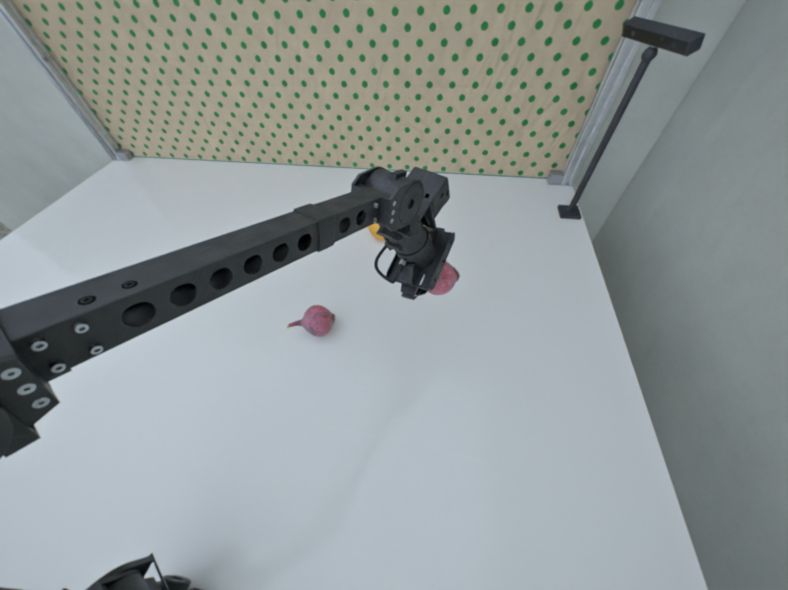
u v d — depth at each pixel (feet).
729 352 2.230
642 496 1.668
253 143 3.952
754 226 2.152
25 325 0.510
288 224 0.894
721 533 2.144
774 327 1.958
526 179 3.612
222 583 1.534
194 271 0.681
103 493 1.808
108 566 1.598
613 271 3.790
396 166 3.830
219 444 1.945
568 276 2.658
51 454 1.959
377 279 2.749
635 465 1.759
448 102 3.166
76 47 3.431
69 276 2.977
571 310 2.439
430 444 1.883
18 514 1.763
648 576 1.472
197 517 1.711
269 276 2.840
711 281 2.438
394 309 2.533
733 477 2.106
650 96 2.987
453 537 1.600
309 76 3.219
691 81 2.846
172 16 3.029
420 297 2.597
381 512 1.682
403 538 1.608
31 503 1.794
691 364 2.536
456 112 3.225
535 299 2.524
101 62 3.509
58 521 1.732
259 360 2.302
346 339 2.378
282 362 2.282
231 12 2.914
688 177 2.785
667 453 2.678
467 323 2.412
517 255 2.846
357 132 3.587
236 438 1.962
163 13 3.023
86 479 1.859
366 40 2.888
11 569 1.610
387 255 2.934
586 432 1.880
